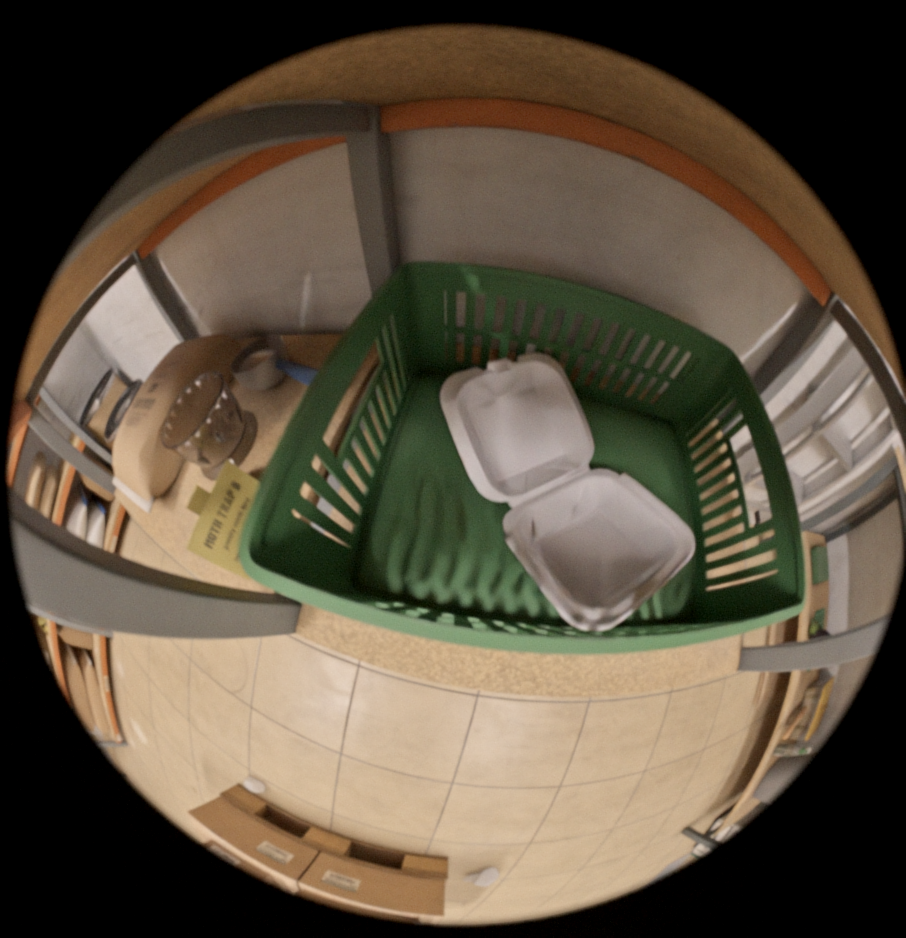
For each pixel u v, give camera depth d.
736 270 0.159
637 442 0.323
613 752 0.462
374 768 0.455
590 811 0.337
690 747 0.398
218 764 0.312
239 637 0.146
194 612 0.105
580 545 0.252
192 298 0.338
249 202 0.183
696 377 0.262
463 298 0.349
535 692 0.210
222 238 0.229
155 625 0.071
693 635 0.087
